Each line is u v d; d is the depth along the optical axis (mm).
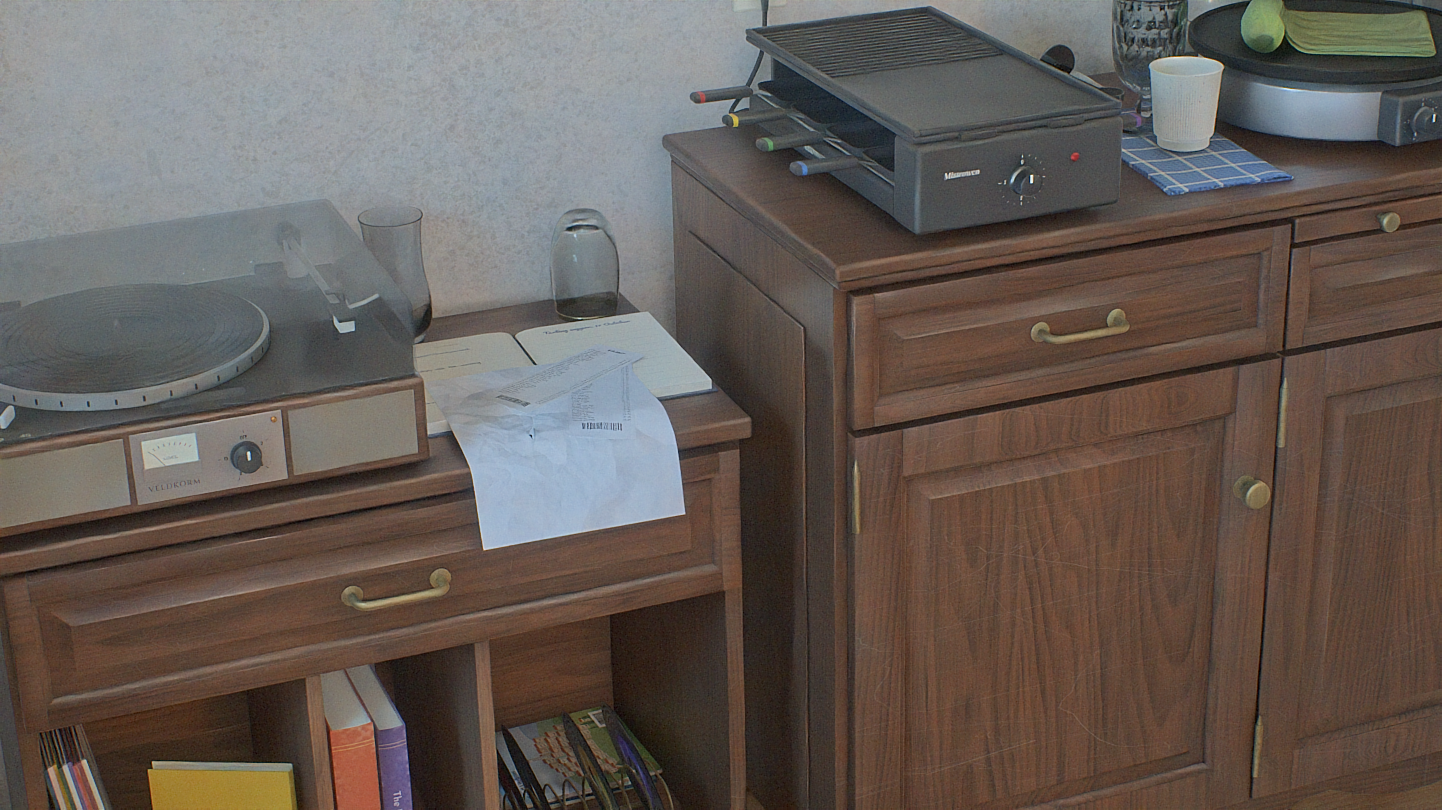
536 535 2446
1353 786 2982
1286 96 2692
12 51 2552
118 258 2676
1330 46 2724
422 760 2865
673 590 2551
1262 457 2707
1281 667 2833
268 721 2749
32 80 2571
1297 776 2907
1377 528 2812
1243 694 2826
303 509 2370
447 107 2753
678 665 2800
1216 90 2678
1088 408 2593
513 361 2636
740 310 2695
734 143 2786
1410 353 2732
